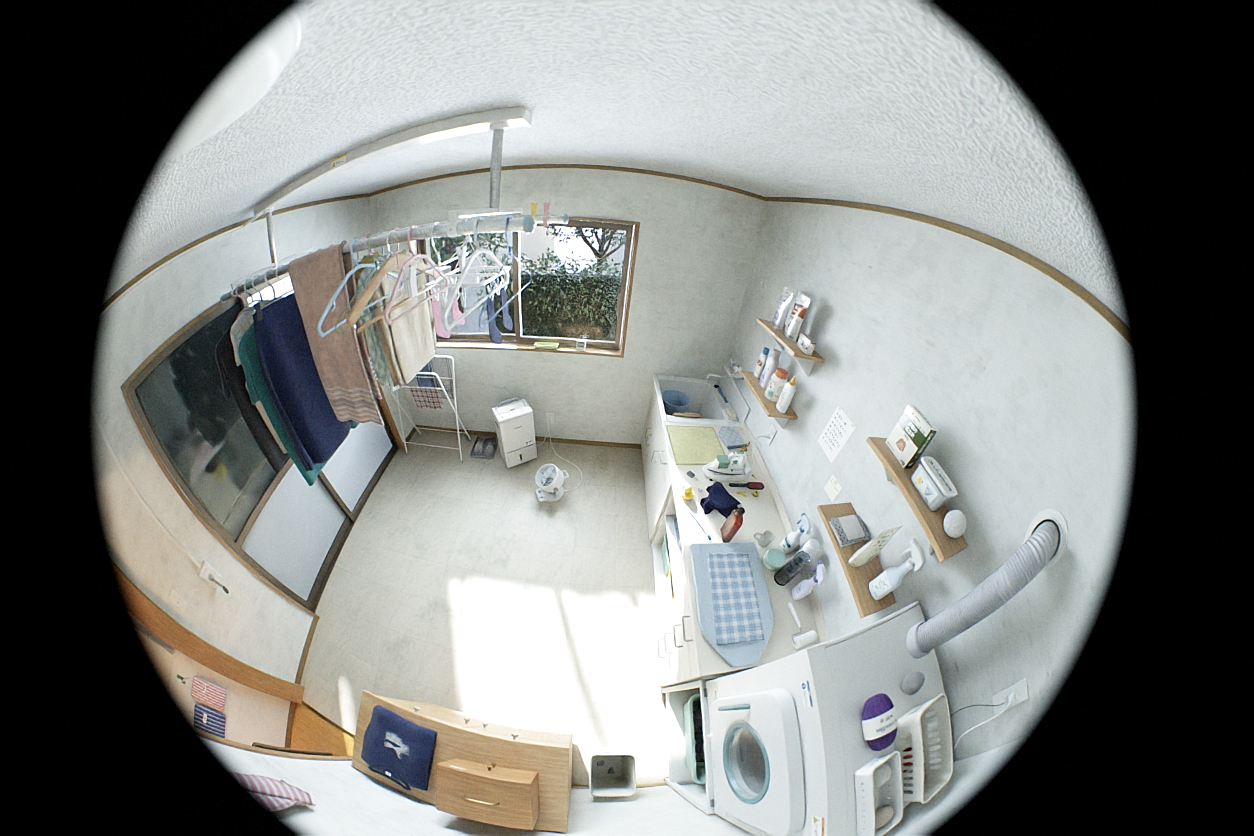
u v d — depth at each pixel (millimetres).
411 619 1430
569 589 1833
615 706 1225
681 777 771
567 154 1215
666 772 866
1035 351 197
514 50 233
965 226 336
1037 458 196
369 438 2152
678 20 150
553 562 1982
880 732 200
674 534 1760
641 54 262
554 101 502
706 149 845
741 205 1647
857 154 396
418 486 2313
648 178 1577
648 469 2464
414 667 1178
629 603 1790
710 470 1625
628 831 324
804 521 1147
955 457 493
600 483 2616
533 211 965
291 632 839
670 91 407
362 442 2052
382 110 316
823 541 1070
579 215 1739
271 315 527
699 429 1960
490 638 1473
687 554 1246
